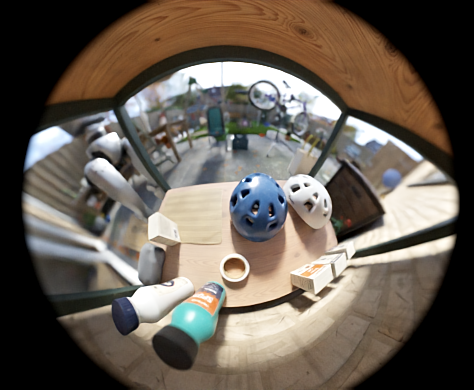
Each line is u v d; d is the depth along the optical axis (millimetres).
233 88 2444
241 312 129
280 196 207
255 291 152
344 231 384
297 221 279
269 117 5818
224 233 254
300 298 125
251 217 186
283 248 226
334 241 211
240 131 2298
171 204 303
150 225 143
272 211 196
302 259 197
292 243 233
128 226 453
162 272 147
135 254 333
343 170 382
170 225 208
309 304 79
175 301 63
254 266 198
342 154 2234
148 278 83
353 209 313
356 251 94
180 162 1193
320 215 198
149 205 679
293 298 141
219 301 93
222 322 79
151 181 345
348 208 367
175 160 1266
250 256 216
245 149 1396
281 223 193
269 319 80
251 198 197
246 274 168
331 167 1586
